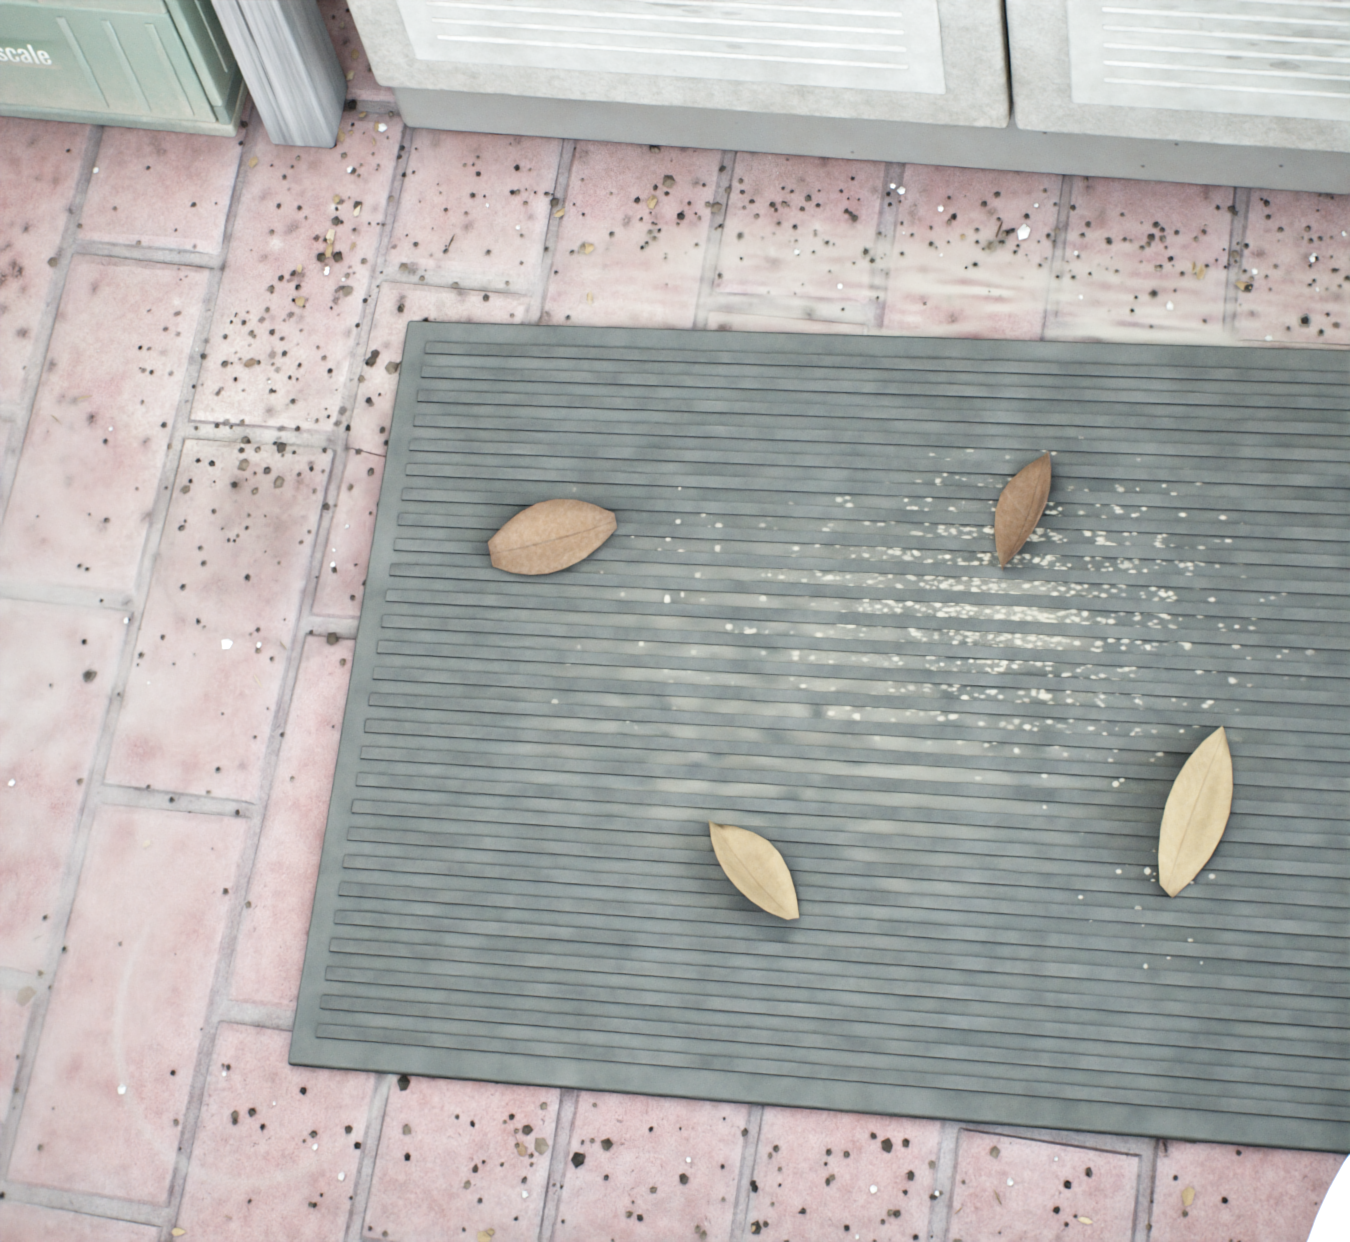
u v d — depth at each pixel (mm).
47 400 1834
